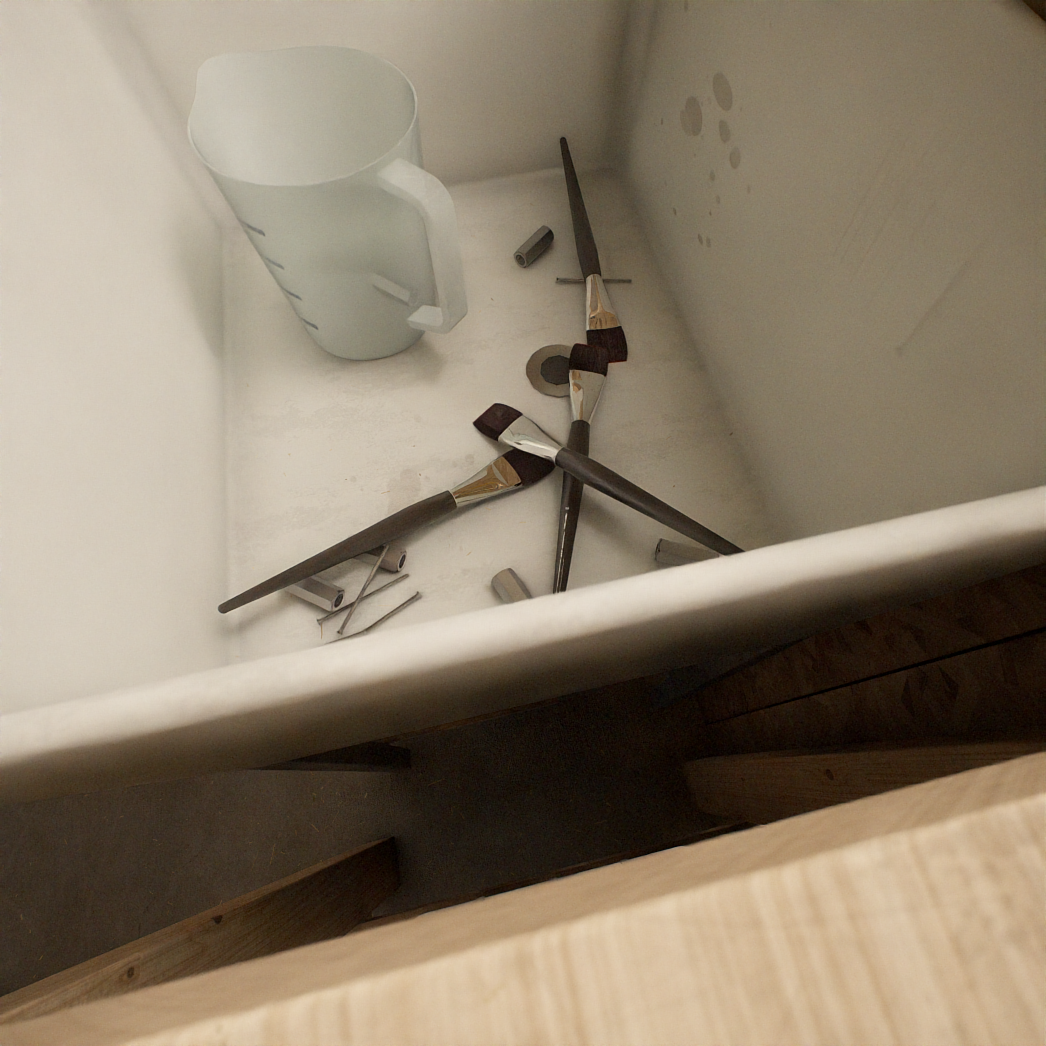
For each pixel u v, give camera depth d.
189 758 0.199
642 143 0.573
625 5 0.511
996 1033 0.070
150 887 0.847
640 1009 0.071
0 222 0.295
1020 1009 0.071
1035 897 0.075
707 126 0.458
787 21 0.355
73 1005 0.255
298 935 0.486
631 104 0.577
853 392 0.356
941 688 0.405
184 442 0.421
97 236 0.375
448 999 0.071
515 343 0.532
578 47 0.531
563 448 0.447
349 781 0.904
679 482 0.471
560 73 0.546
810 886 0.076
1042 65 0.227
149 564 0.348
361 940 0.096
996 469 0.275
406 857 0.861
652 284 0.561
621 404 0.503
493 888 0.659
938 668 0.404
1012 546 0.157
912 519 0.144
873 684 0.480
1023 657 0.336
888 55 0.292
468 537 0.453
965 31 0.253
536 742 0.926
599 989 0.072
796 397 0.410
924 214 0.288
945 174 0.274
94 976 0.269
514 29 0.508
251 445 0.488
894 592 0.214
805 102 0.352
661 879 0.086
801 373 0.400
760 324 0.437
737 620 0.178
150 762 0.181
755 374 0.455
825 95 0.336
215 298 0.534
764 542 0.449
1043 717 0.332
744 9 0.391
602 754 0.918
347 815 0.885
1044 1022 0.070
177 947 0.331
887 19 0.289
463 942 0.078
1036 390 0.251
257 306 0.552
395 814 0.885
